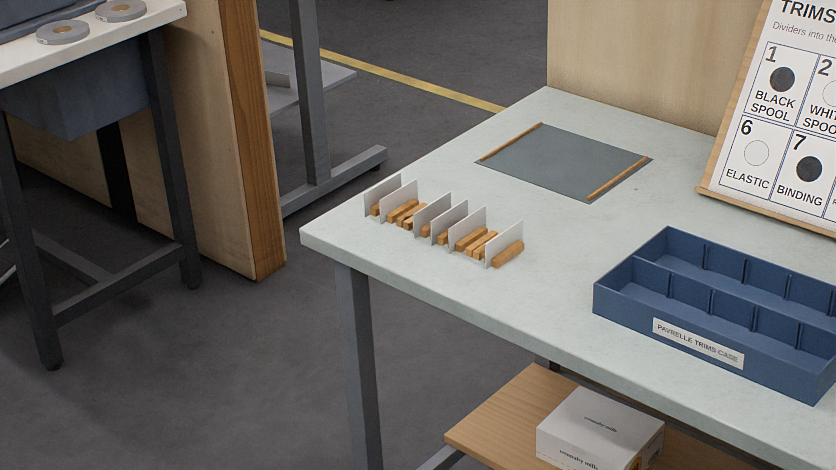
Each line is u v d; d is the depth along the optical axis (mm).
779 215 1654
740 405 1344
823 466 1256
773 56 1685
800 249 1609
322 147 3303
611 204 1733
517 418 2180
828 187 1627
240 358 2781
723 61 1834
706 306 1489
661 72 1920
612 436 2026
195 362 2777
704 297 1485
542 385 2256
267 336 2850
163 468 2475
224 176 2918
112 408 2649
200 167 2975
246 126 2840
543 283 1569
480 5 4617
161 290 3039
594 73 2012
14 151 3459
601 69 1999
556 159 1854
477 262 1620
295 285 3029
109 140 3226
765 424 1316
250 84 2806
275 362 2762
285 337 2843
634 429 2038
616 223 1688
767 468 2065
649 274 1530
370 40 4372
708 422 1338
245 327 2885
